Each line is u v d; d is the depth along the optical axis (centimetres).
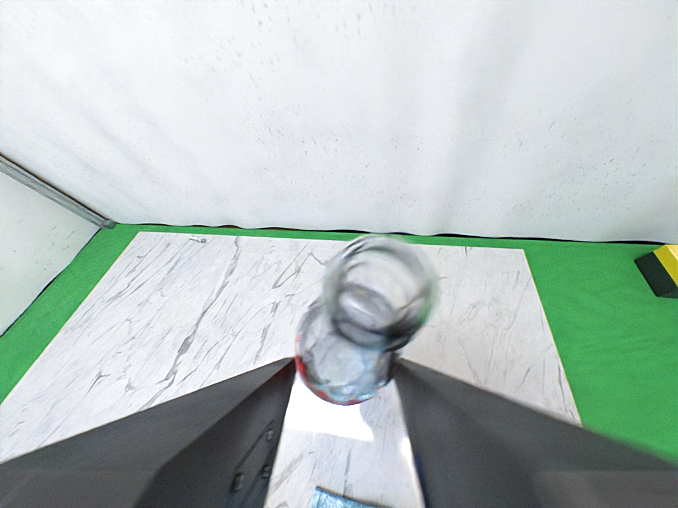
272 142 33.4
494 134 28.0
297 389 34.2
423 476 7.1
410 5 19.6
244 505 5.6
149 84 28.6
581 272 38.3
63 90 31.0
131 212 57.6
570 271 38.6
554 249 41.2
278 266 47.2
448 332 35.7
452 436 5.2
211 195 46.6
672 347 31.0
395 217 44.2
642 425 27.3
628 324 33.2
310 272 45.4
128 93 30.0
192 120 32.4
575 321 34.4
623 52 20.0
